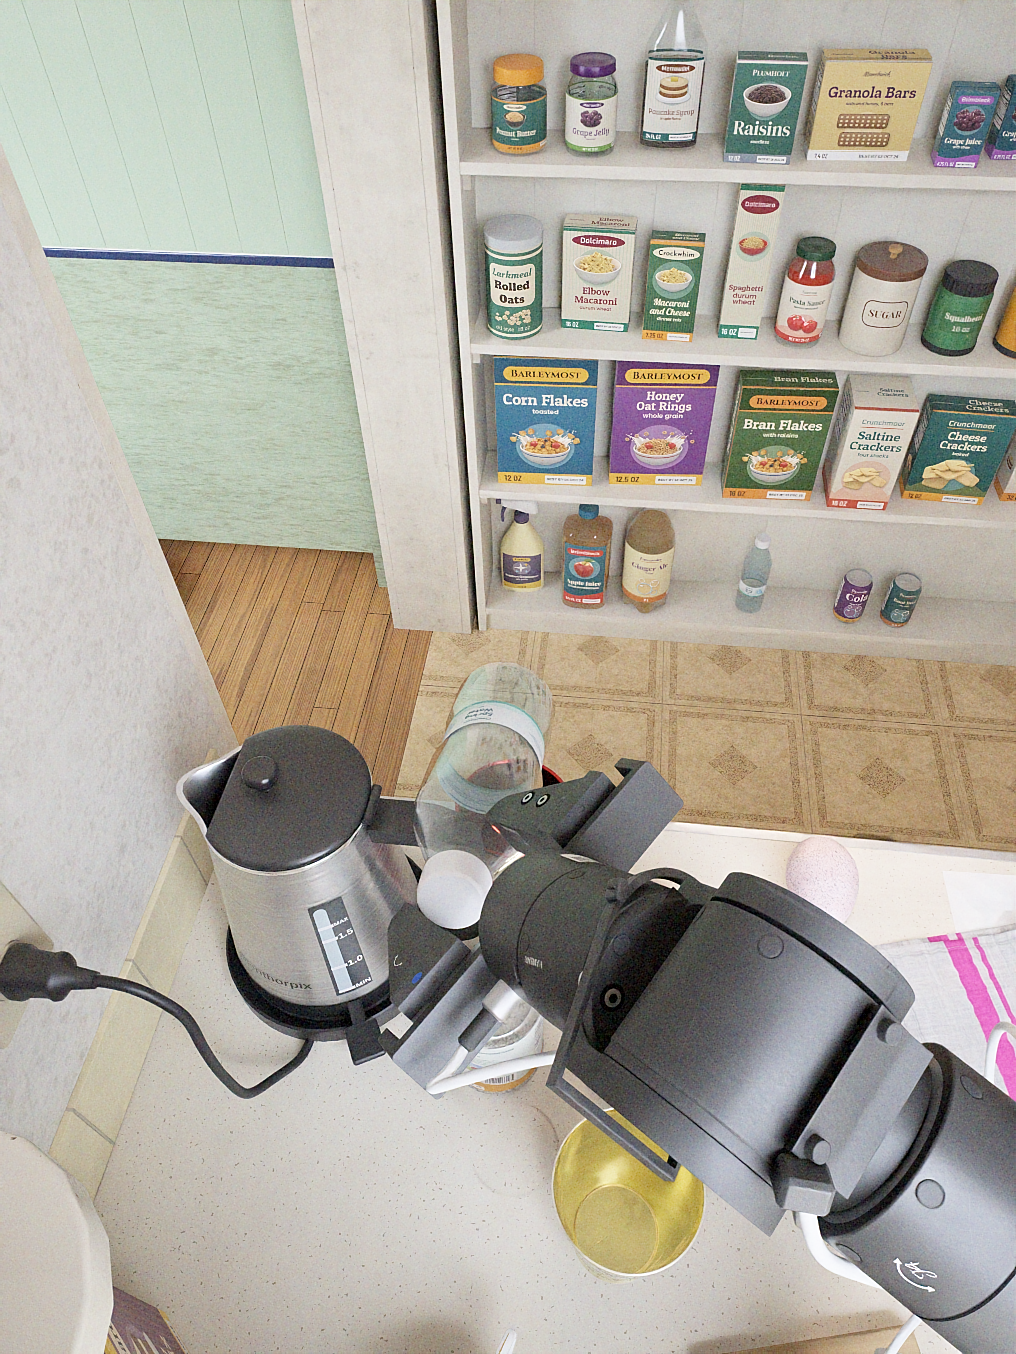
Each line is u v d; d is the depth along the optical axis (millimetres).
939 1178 221
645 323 1715
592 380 1804
